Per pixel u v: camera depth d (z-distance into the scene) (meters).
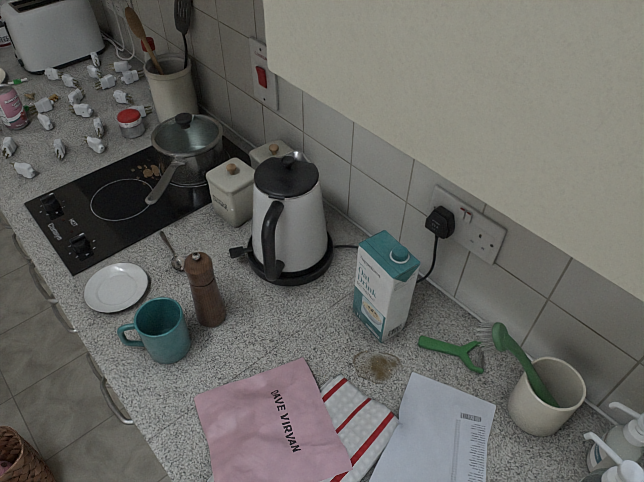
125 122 1.307
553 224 0.336
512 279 0.834
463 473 0.755
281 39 0.470
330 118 1.004
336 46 0.416
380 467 0.757
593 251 0.322
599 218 0.308
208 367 0.879
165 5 1.317
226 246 1.077
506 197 0.356
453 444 0.786
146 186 1.202
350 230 1.110
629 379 0.744
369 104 0.420
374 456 0.753
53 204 1.135
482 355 0.890
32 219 1.133
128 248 1.073
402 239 1.018
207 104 1.419
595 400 0.820
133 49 1.592
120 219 1.125
